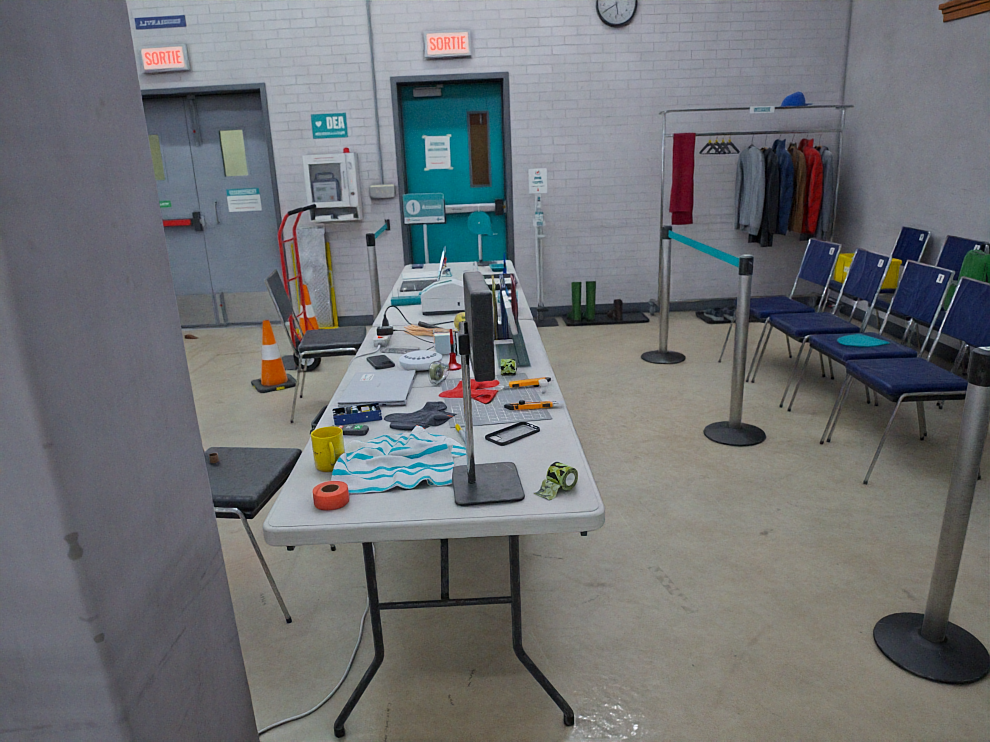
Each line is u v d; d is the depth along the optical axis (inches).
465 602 69.12
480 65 227.54
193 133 240.14
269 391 185.18
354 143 233.86
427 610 94.07
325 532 59.06
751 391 170.62
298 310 250.81
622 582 98.29
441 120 241.24
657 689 78.46
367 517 60.26
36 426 33.00
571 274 249.74
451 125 241.85
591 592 96.39
